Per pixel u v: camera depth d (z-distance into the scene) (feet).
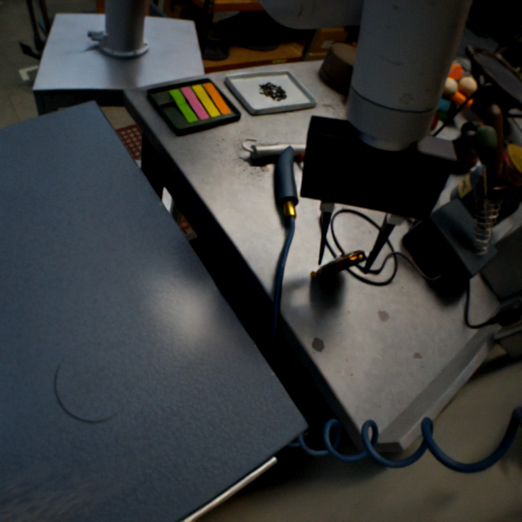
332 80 2.243
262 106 1.989
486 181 1.358
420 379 1.524
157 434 1.094
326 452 1.469
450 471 1.006
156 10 5.625
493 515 0.691
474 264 1.563
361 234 1.774
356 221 1.802
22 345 1.097
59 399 1.063
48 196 1.328
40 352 1.103
